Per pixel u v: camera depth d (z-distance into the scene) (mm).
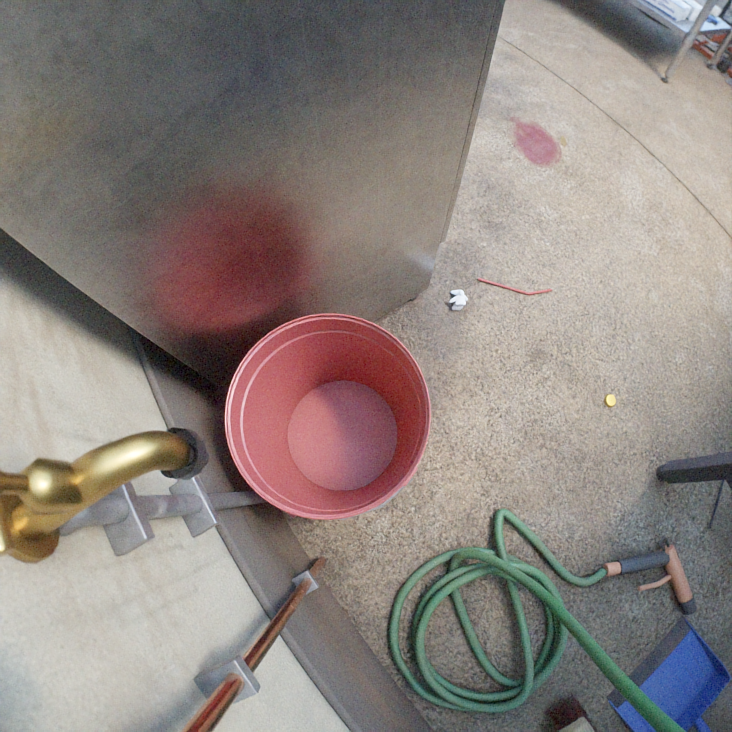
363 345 585
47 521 152
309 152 310
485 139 976
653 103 1090
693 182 952
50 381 259
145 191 244
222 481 493
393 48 256
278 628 306
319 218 398
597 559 626
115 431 323
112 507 215
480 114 1014
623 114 1049
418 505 673
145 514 254
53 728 94
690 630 550
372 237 493
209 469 474
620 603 592
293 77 237
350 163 351
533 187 916
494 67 1111
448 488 683
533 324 788
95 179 209
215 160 261
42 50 124
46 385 251
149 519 270
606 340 774
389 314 797
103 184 216
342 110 289
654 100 1098
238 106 233
